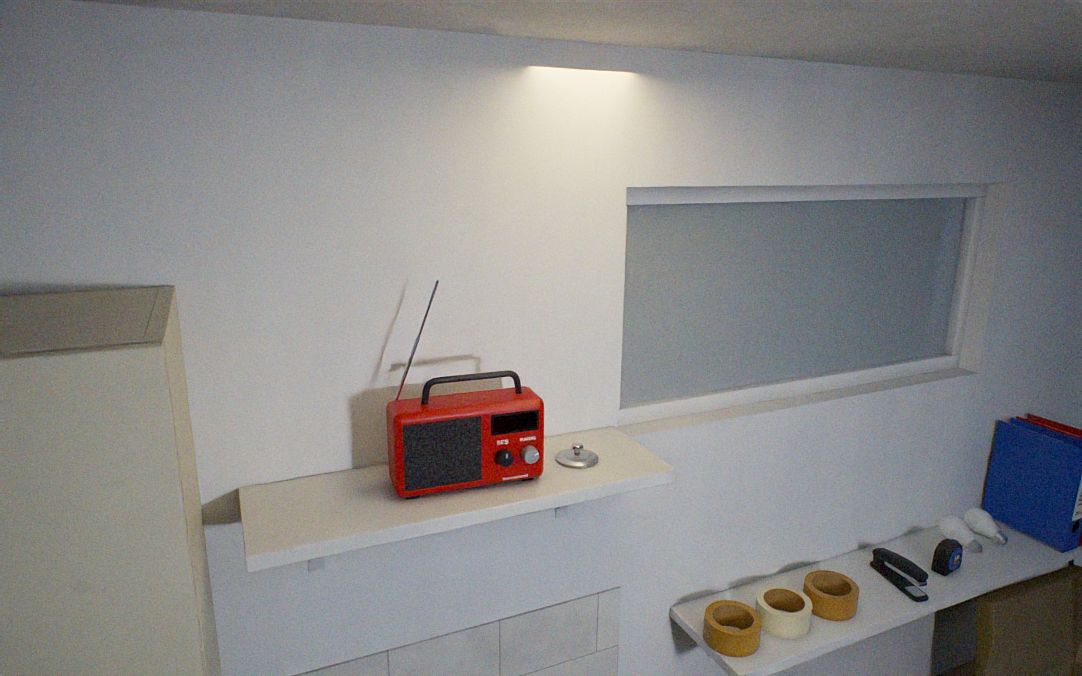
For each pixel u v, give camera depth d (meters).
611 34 1.026
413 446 0.982
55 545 0.669
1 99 0.823
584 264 1.195
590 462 1.123
